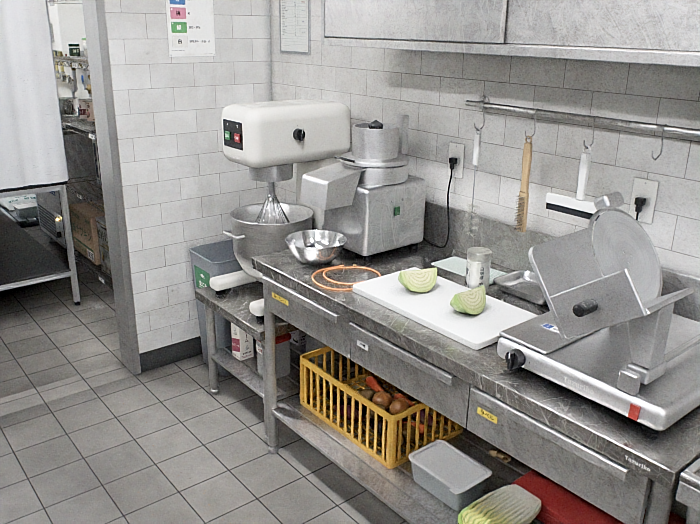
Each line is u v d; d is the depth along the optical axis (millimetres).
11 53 3298
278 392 2619
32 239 4300
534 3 1619
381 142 2231
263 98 3169
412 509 1996
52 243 4950
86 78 5167
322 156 2586
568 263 1512
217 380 2964
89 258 4201
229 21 2955
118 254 2955
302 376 2494
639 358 1354
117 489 2360
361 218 2228
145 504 2289
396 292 1977
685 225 1771
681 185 1759
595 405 1438
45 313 3767
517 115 2120
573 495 1975
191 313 3237
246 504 2298
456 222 2392
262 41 3084
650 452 1280
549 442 1476
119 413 2819
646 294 1636
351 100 2741
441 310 1857
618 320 1311
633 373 1332
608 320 1328
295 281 2119
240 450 2589
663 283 1831
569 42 1568
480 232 2313
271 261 2276
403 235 2349
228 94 3048
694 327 1645
